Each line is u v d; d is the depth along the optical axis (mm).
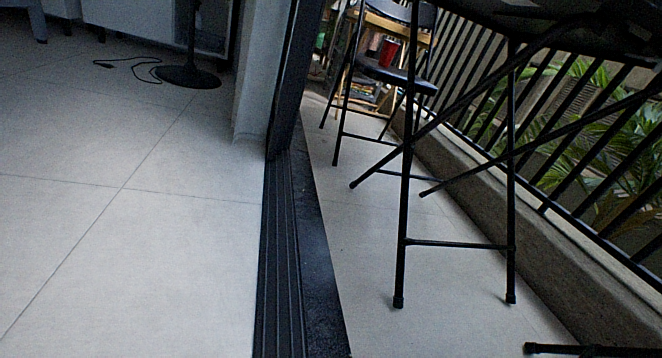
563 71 1041
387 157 855
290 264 690
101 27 1622
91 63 1368
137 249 605
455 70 6181
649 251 750
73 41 1546
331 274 705
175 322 506
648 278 741
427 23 1306
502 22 879
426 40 1584
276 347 517
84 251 565
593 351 557
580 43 776
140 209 699
